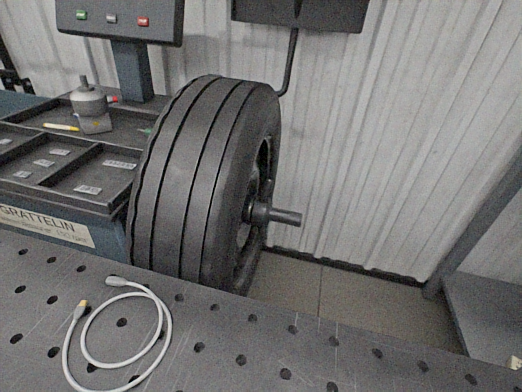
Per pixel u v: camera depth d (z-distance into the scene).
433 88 0.935
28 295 0.359
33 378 0.287
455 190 1.110
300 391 0.293
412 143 1.055
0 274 0.381
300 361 0.316
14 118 0.831
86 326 0.329
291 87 1.032
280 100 1.090
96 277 0.387
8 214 0.705
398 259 1.395
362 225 1.327
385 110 1.007
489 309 1.141
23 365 0.296
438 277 1.291
